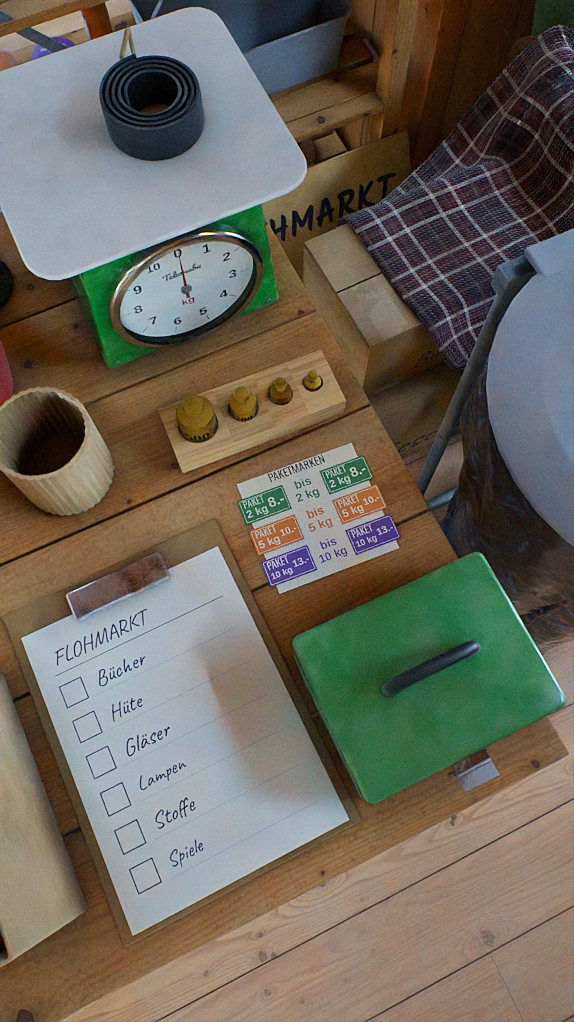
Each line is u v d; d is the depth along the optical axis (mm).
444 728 624
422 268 1203
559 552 733
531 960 1307
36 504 767
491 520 815
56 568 760
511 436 721
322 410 785
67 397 713
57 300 864
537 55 1195
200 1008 1288
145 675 719
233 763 692
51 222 639
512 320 764
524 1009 1283
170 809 679
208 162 659
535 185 1236
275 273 874
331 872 666
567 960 1306
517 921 1327
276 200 1495
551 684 635
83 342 846
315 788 684
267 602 746
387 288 1195
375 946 1316
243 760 693
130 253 633
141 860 666
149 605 741
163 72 648
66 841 676
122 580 739
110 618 737
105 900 660
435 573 667
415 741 620
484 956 1310
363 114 1425
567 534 691
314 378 775
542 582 921
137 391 825
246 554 763
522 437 718
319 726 707
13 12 1002
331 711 629
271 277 803
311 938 1323
